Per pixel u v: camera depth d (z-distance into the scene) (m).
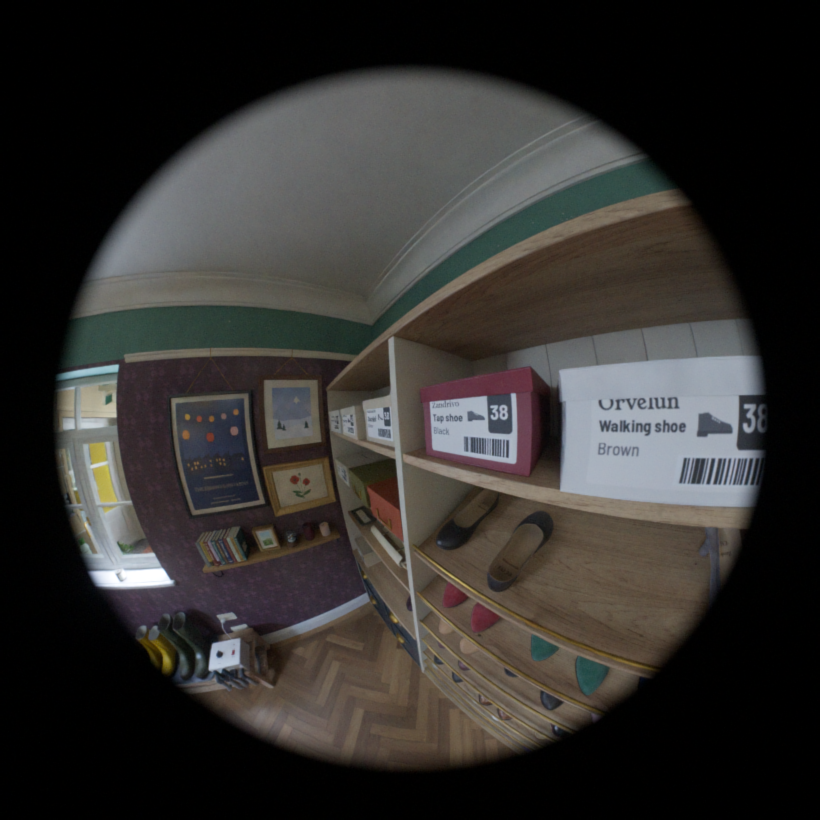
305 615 0.685
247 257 0.403
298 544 0.721
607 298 0.121
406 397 0.342
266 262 0.484
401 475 0.336
